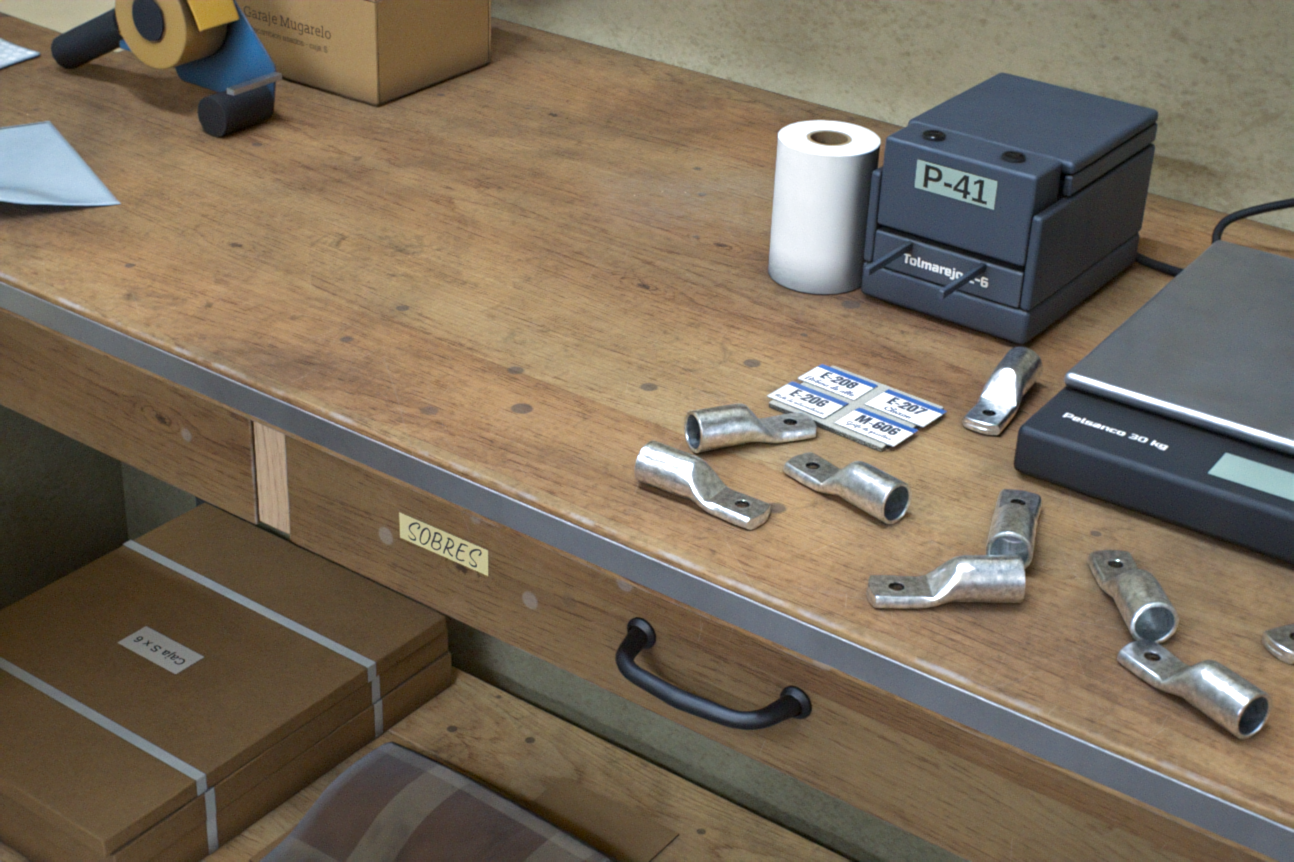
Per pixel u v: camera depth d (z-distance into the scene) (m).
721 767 2.184
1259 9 1.516
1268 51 1.524
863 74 1.747
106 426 1.465
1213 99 1.564
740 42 1.812
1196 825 0.966
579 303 1.397
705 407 1.268
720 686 1.182
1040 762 1.010
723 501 1.151
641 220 1.532
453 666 2.399
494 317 1.372
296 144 1.647
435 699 2.218
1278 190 1.560
